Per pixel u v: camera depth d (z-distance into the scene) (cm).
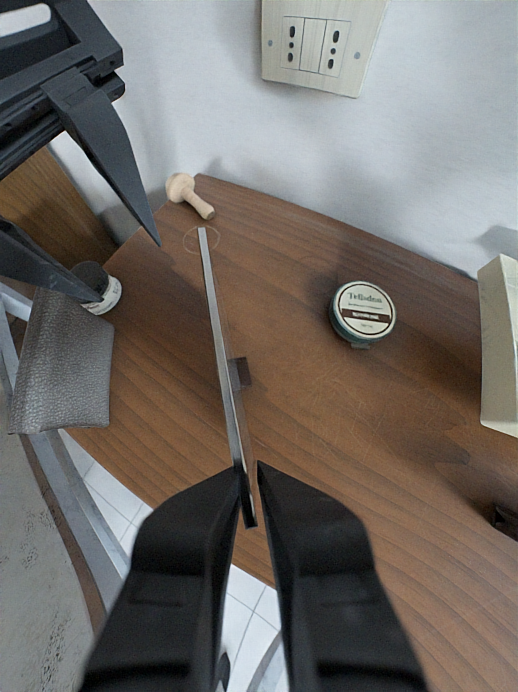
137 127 38.3
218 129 31.7
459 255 28.1
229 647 62.0
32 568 17.5
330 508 5.8
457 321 25.9
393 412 21.9
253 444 21.2
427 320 26.2
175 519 5.2
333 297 25.3
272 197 36.0
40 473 22.2
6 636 16.1
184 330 26.5
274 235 32.4
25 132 9.1
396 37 14.7
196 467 20.4
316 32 16.3
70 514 21.7
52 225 70.6
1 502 19.8
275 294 28.3
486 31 12.9
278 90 23.3
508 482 18.0
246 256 30.9
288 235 32.4
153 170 47.4
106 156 9.1
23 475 21.1
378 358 24.4
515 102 14.3
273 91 23.7
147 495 19.3
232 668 60.4
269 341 25.7
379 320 23.7
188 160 40.2
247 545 17.4
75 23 7.6
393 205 28.2
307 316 26.9
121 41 24.8
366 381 23.4
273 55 19.6
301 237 32.2
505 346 15.2
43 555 17.9
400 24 14.1
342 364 24.3
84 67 8.2
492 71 13.8
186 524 5.1
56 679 15.1
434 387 22.7
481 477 18.4
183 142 36.9
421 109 18.0
